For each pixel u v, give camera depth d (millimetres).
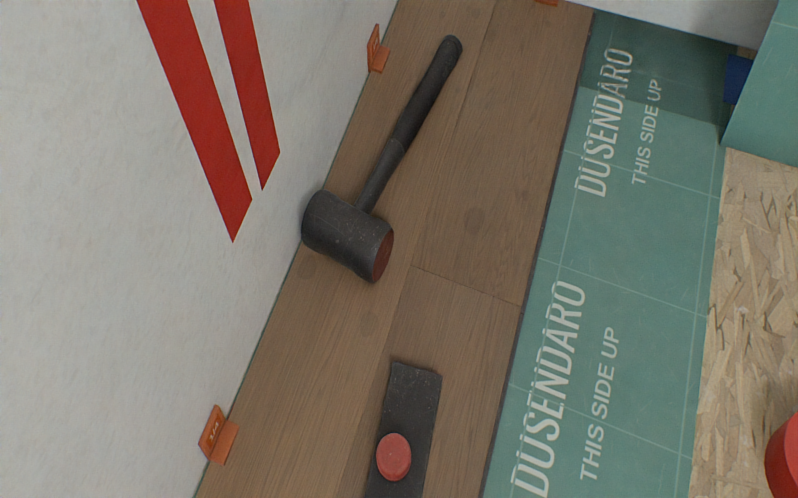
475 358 814
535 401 793
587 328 832
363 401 795
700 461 760
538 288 858
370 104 995
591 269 868
